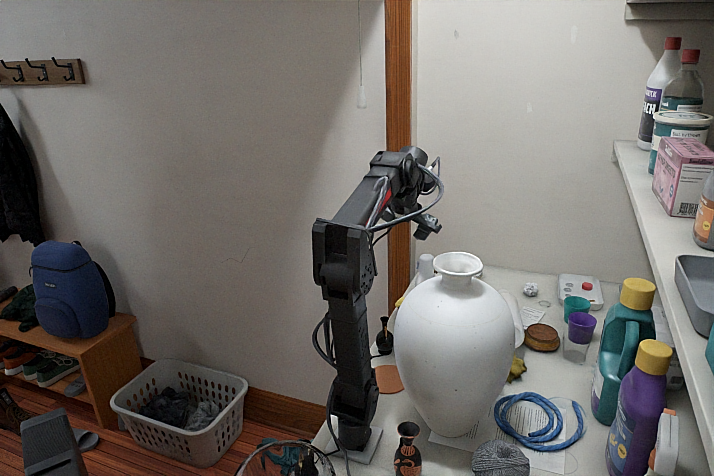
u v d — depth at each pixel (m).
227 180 1.933
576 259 1.543
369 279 0.814
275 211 1.903
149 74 1.883
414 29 1.432
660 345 0.789
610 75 1.321
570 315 1.262
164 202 2.102
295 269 1.973
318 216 1.839
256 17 1.635
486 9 1.374
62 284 2.135
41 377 2.398
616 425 0.863
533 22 1.342
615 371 0.953
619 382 0.937
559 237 1.537
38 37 2.024
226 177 1.930
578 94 1.368
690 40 1.223
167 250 2.204
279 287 2.039
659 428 0.695
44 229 2.487
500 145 1.500
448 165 1.584
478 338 0.826
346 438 0.936
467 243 1.660
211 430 2.018
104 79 1.975
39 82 2.091
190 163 1.970
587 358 1.187
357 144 1.673
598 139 1.392
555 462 0.908
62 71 2.018
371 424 1.018
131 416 2.091
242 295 2.135
